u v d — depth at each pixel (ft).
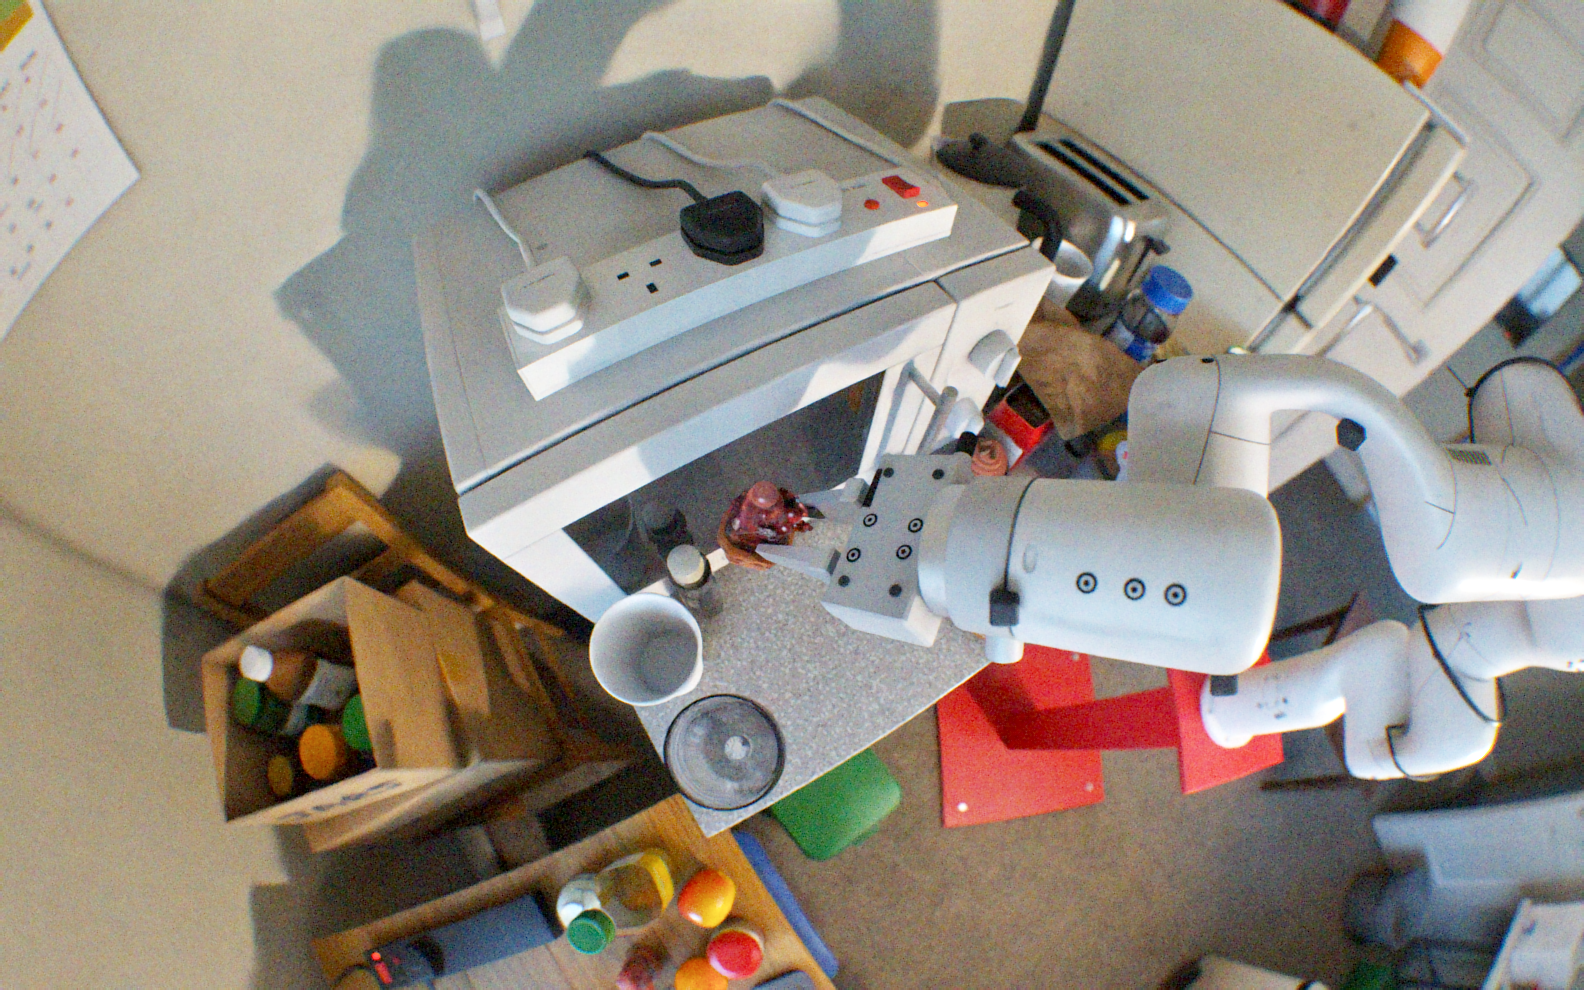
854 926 3.505
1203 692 1.914
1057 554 0.595
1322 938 2.809
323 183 1.126
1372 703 1.013
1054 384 1.766
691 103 1.683
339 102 0.957
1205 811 3.749
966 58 1.992
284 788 1.438
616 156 1.384
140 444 1.165
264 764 1.512
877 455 1.615
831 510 1.018
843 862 3.755
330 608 1.704
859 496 0.938
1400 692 0.936
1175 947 3.153
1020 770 4.027
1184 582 0.485
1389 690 0.970
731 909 1.685
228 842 1.364
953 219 1.240
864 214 1.080
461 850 3.303
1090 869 3.621
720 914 1.549
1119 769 4.013
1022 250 1.206
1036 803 3.892
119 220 0.631
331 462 2.017
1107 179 1.891
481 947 1.455
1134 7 1.466
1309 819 3.527
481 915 1.520
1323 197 1.283
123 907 0.569
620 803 3.927
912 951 3.389
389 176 1.270
